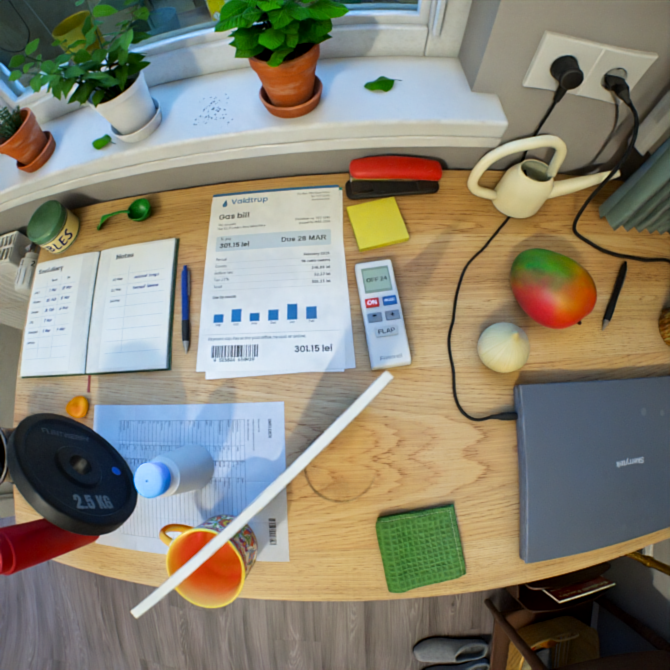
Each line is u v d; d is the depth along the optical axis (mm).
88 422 436
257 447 417
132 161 399
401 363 413
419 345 437
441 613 961
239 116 383
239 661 944
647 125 368
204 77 410
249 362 442
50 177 396
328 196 499
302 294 462
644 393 377
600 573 756
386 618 969
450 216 481
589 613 802
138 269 480
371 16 350
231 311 462
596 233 463
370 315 427
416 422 413
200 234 498
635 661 507
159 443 424
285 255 478
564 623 759
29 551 264
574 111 381
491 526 376
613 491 350
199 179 531
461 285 454
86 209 530
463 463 397
